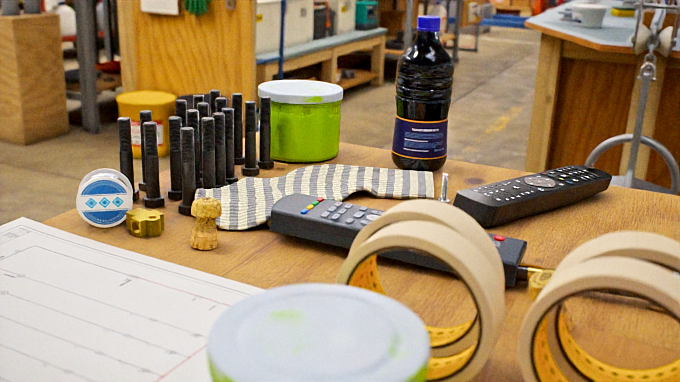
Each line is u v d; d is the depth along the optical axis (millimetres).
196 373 421
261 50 4012
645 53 1908
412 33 5848
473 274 378
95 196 611
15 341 445
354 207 614
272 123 812
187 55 3563
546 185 704
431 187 741
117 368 422
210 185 693
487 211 648
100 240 597
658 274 347
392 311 340
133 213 614
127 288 517
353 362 299
